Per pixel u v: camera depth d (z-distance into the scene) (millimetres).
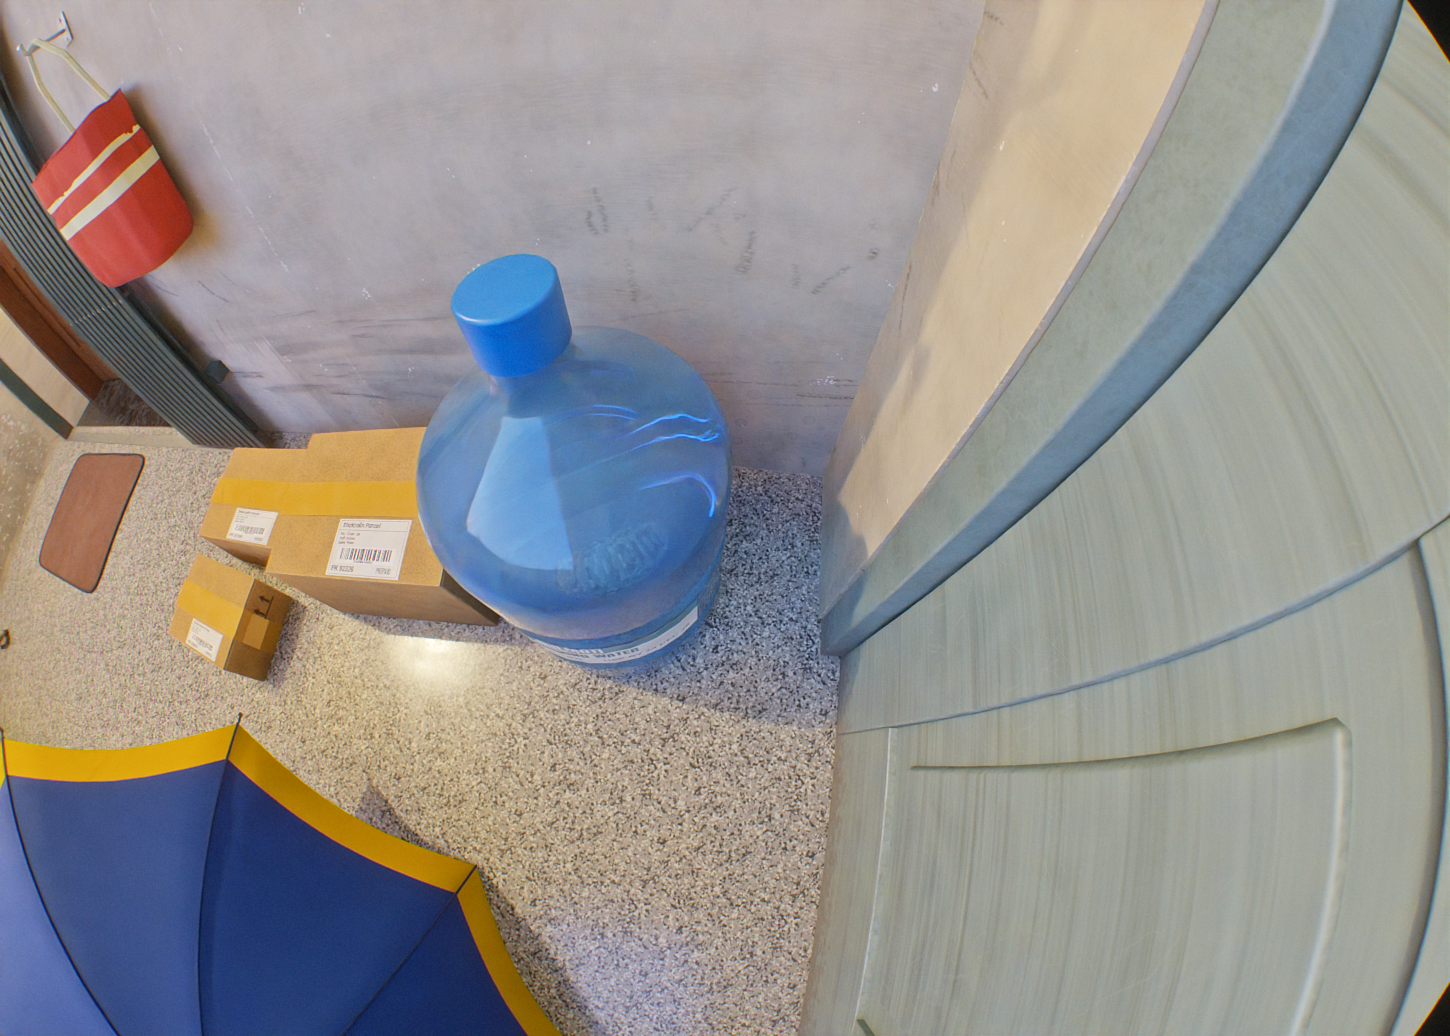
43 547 673
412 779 560
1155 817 117
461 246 434
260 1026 165
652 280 466
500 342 245
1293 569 81
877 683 469
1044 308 190
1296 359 77
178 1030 103
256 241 399
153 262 302
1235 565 105
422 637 645
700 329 520
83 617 609
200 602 554
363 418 745
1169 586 137
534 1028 390
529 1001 425
